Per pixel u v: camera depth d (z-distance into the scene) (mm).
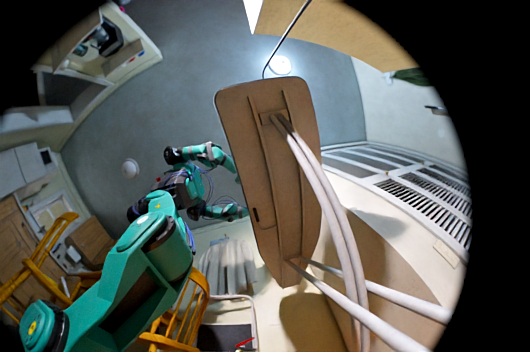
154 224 277
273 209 564
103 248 2081
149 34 690
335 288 650
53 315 93
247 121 393
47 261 833
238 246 1522
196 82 1210
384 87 582
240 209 966
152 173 1827
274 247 676
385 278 265
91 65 464
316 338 590
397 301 91
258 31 205
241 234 1826
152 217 291
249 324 752
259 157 457
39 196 1042
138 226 269
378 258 307
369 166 740
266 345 681
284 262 741
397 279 209
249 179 500
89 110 1123
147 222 274
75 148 1454
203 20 653
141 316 220
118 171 1772
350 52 173
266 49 925
